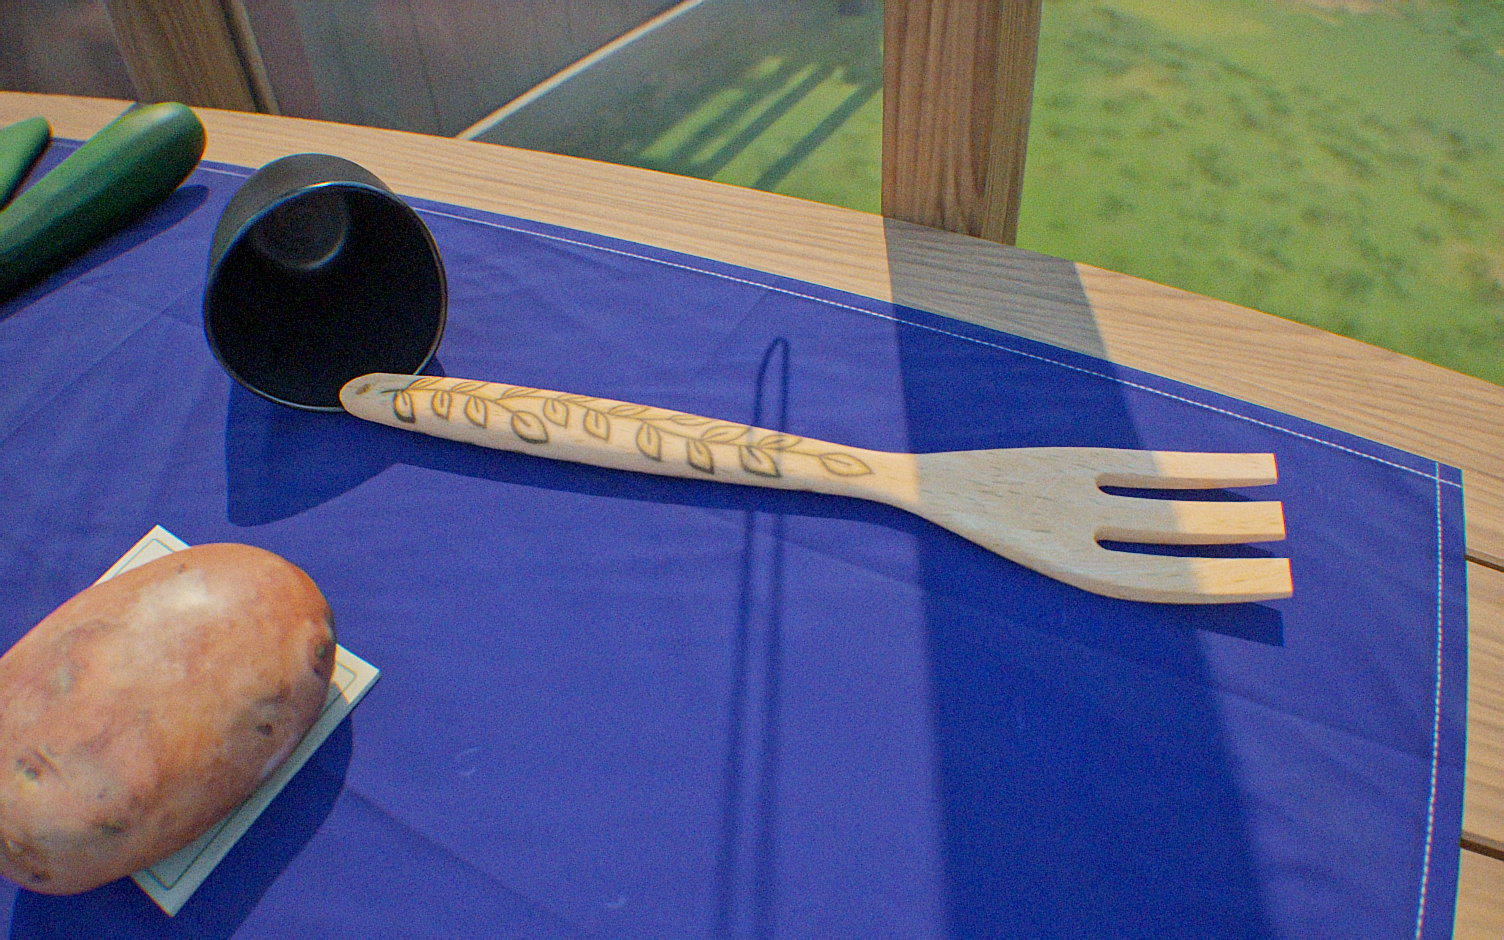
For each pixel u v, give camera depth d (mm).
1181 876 192
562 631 250
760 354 328
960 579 255
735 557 265
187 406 331
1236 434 288
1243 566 237
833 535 269
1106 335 329
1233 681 226
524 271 376
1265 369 313
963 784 213
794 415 305
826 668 238
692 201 411
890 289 355
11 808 161
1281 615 238
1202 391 303
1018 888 194
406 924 194
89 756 169
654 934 192
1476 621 232
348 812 214
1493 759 202
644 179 429
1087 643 238
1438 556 247
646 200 414
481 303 362
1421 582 241
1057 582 252
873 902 194
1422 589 240
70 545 282
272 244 356
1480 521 257
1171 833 199
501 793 217
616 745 225
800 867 201
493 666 243
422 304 330
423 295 330
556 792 217
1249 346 322
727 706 232
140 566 202
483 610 256
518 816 213
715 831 208
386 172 459
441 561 270
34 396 345
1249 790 204
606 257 379
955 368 317
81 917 191
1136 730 219
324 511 287
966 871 198
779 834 207
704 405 311
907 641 242
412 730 230
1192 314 337
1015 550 252
